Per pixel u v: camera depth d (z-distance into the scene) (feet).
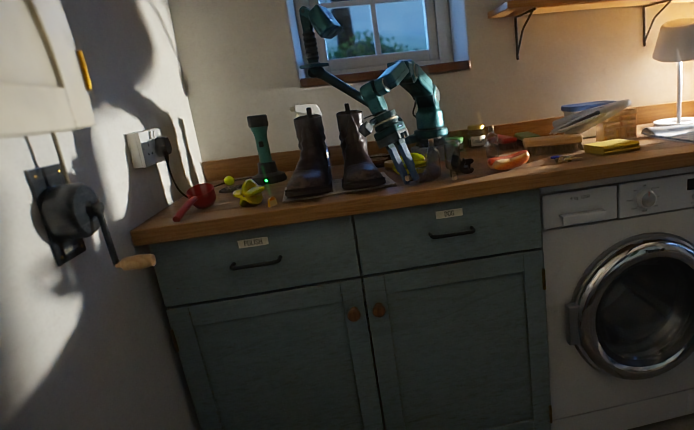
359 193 3.889
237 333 3.959
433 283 4.079
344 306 4.012
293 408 4.205
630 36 5.784
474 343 4.308
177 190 4.598
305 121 4.159
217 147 5.417
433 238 3.856
